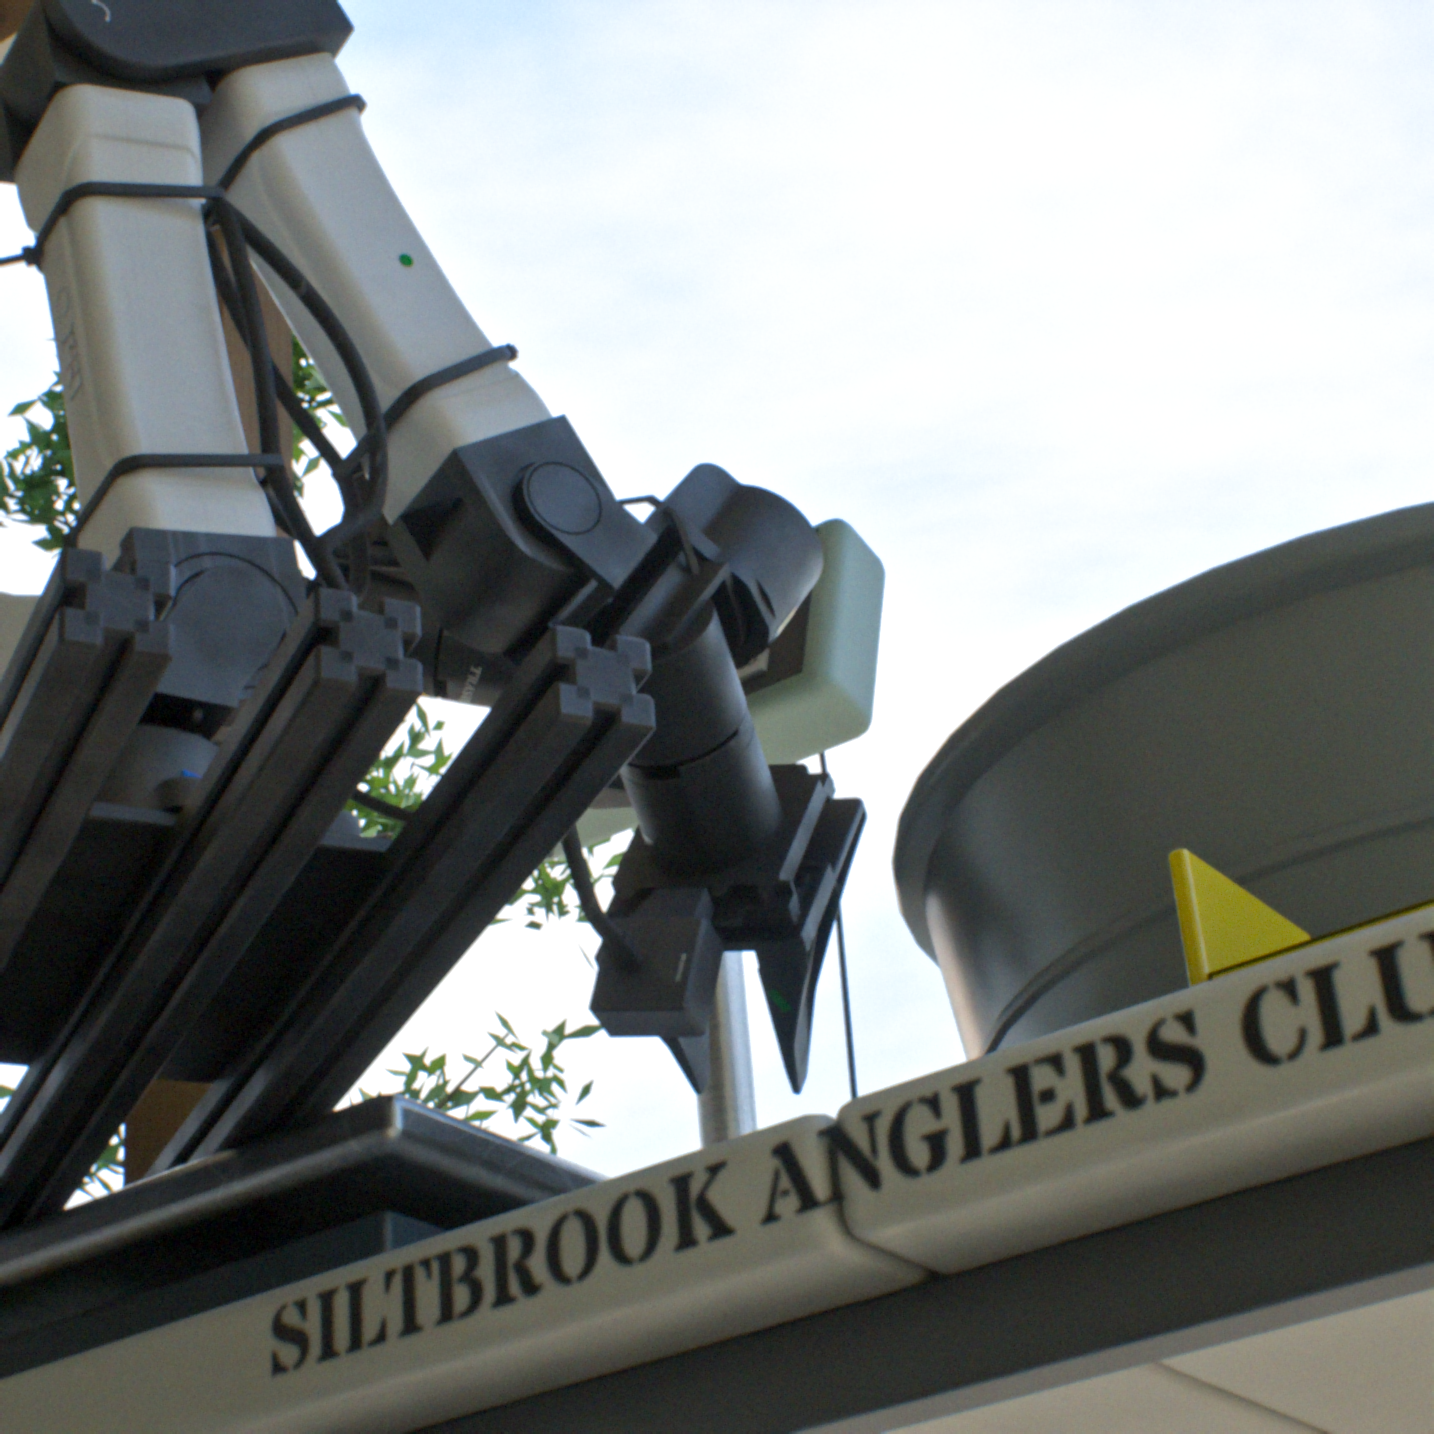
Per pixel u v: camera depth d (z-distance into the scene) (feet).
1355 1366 3.135
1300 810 3.102
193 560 3.386
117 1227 3.510
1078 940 3.286
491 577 3.703
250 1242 3.538
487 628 3.778
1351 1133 2.503
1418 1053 2.384
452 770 2.868
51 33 3.644
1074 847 3.304
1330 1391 3.214
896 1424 2.795
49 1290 3.635
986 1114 2.602
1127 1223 2.665
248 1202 3.422
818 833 4.017
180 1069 3.507
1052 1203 2.602
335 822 3.059
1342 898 3.054
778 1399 2.815
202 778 2.861
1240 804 3.145
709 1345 2.891
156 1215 3.478
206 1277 3.481
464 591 3.744
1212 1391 3.210
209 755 3.297
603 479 3.768
